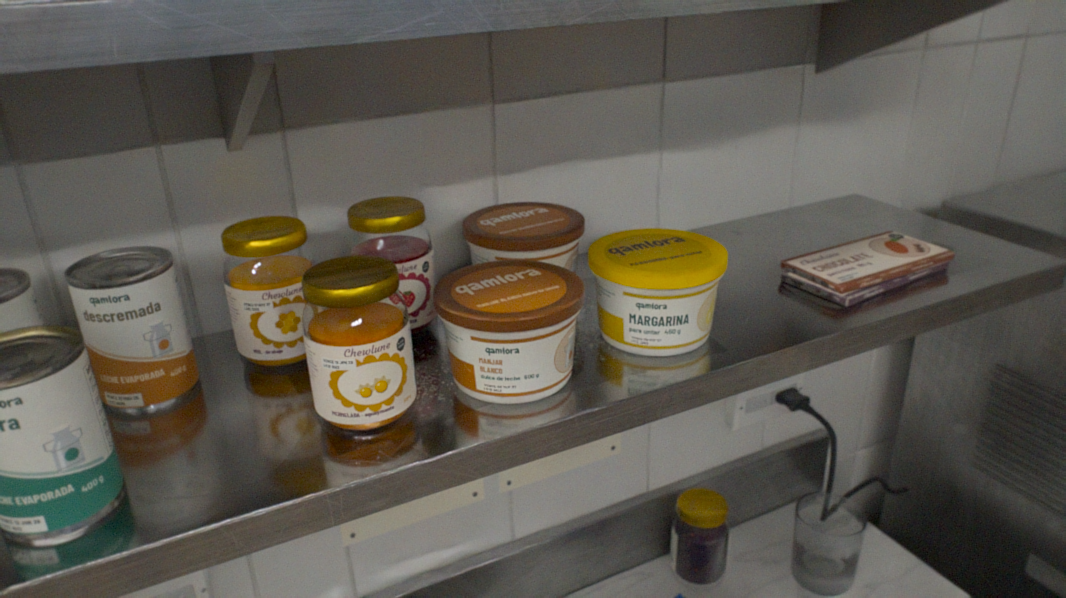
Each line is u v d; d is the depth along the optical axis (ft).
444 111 2.469
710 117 2.939
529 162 2.664
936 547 3.870
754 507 3.788
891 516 4.087
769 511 3.854
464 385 1.992
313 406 1.984
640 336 2.135
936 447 3.745
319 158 2.347
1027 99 3.734
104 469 1.616
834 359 2.295
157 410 1.989
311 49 2.226
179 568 1.590
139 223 2.188
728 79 2.914
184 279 2.298
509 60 2.502
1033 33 3.585
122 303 1.861
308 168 2.343
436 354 2.212
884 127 3.371
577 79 2.634
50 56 1.189
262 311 2.029
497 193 2.659
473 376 1.951
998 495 3.502
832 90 3.165
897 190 3.551
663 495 3.469
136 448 1.842
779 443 3.790
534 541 3.230
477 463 1.838
